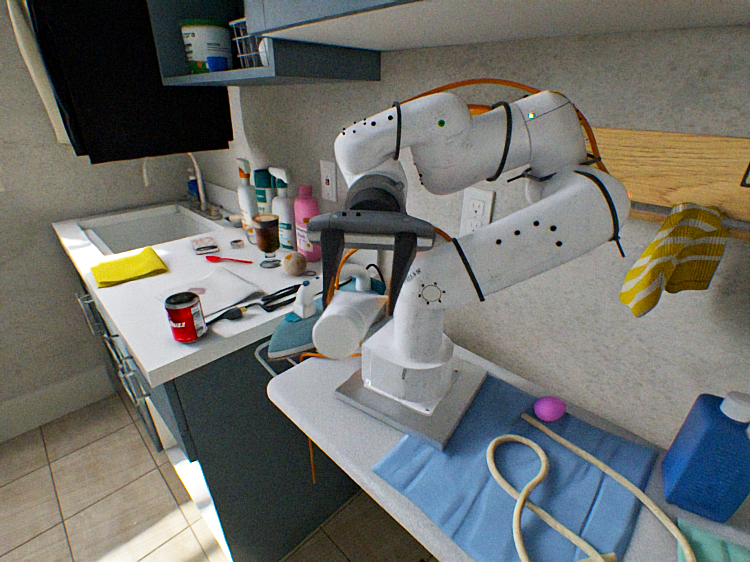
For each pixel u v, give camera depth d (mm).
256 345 851
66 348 1671
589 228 382
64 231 1384
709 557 403
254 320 838
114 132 1083
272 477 1040
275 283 1005
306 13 505
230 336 780
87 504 1352
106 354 1805
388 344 623
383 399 612
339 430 576
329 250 381
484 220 777
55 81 941
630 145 548
